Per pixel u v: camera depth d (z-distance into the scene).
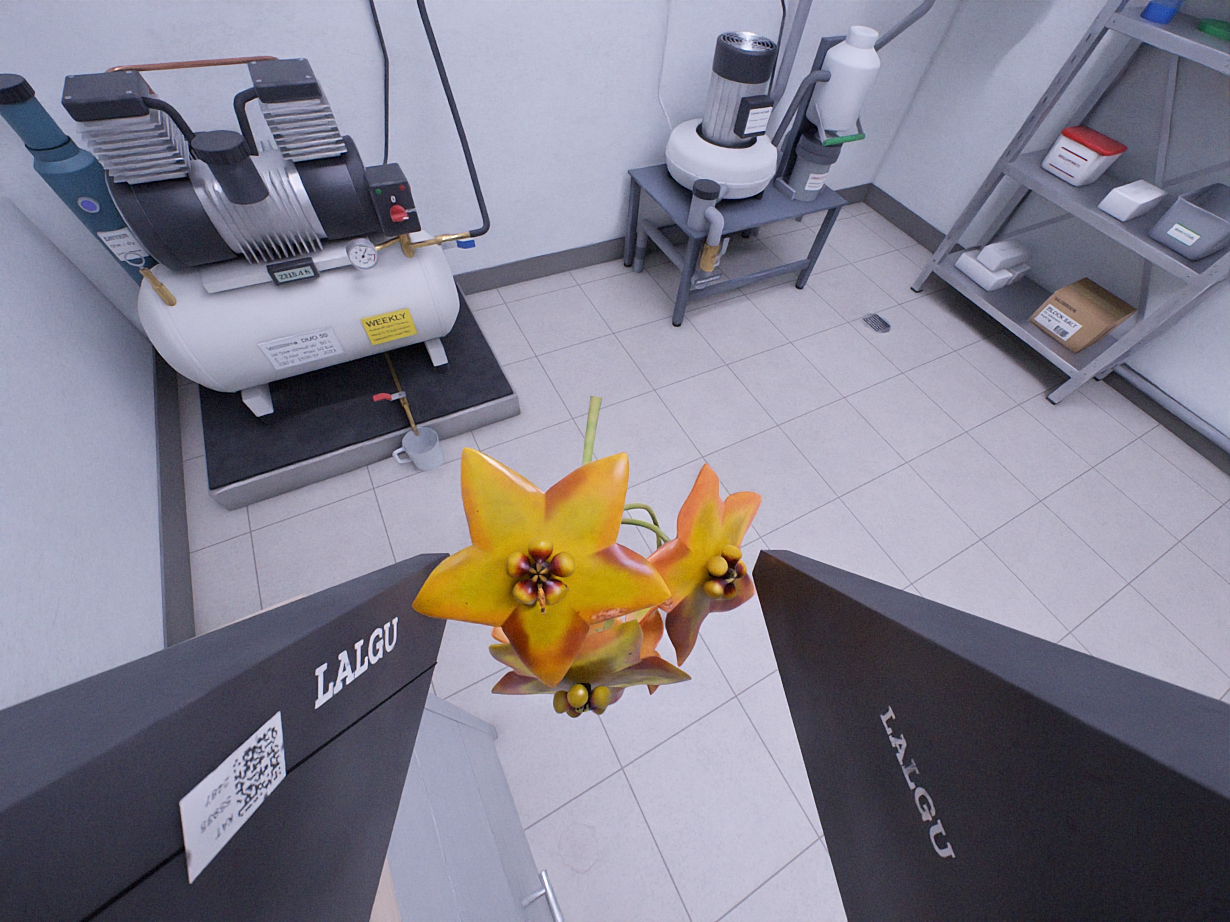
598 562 0.088
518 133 1.412
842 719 0.075
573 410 1.497
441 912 0.337
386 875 0.235
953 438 1.581
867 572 1.285
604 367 1.611
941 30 1.840
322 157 0.940
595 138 1.532
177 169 0.852
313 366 1.182
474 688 1.045
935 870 0.054
